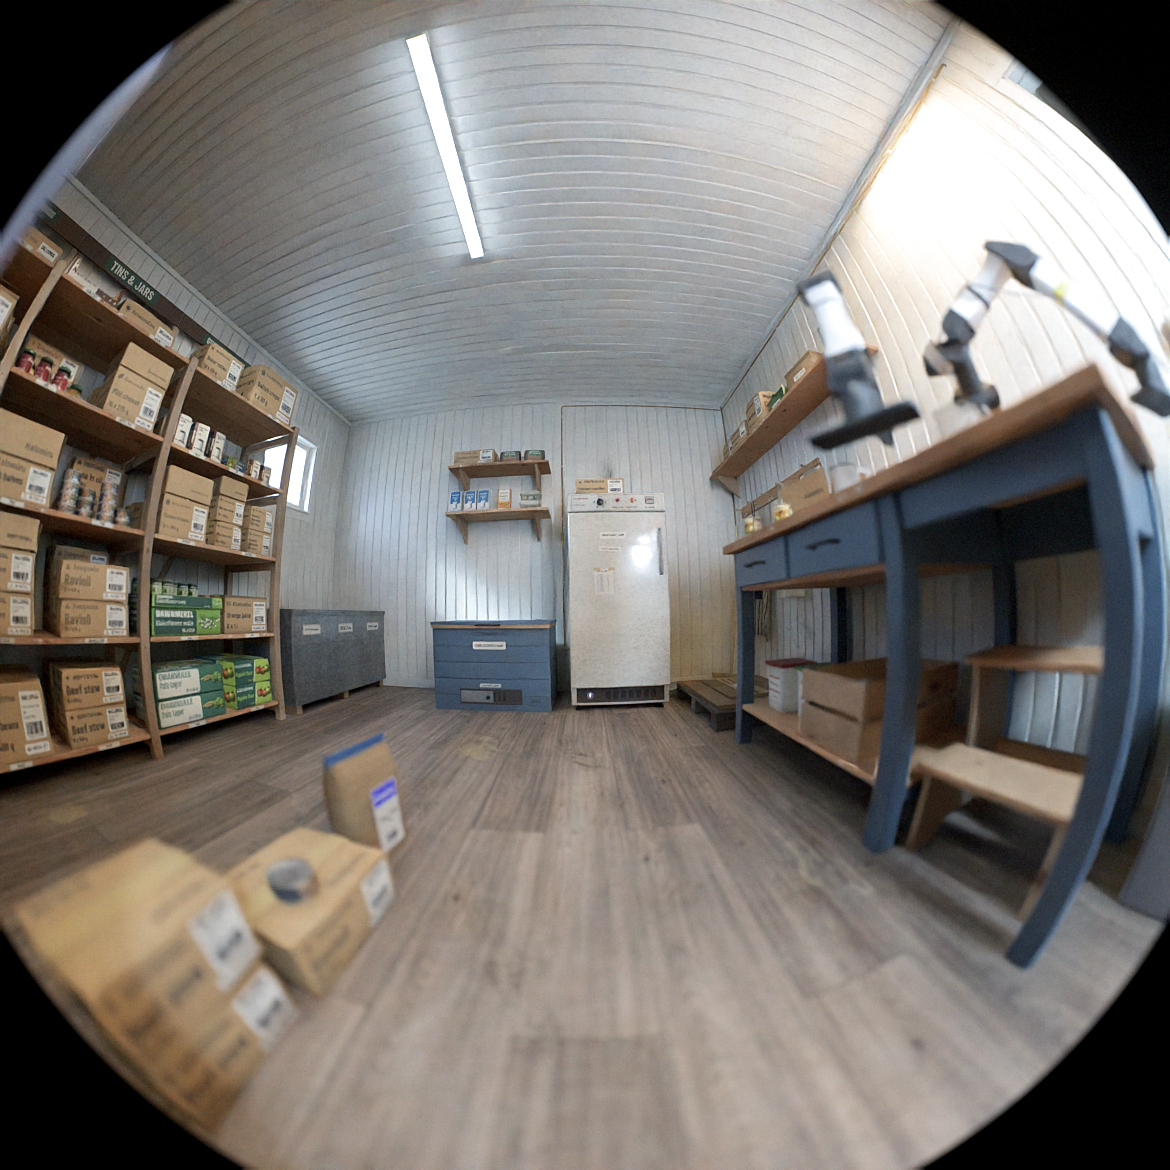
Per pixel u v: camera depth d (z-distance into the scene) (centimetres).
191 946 11.3
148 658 76.8
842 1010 20.4
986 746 52.0
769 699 137.0
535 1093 15.6
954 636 85.5
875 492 63.7
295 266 113.3
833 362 47.6
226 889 21.0
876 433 45.8
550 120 69.0
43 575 41.0
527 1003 32.0
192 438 99.3
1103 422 12.0
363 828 61.0
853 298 109.1
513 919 52.2
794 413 168.9
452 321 189.1
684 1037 24.1
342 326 171.7
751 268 143.7
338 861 47.6
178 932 11.0
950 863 39.7
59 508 38.1
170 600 90.7
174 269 70.8
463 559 282.5
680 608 279.2
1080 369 12.3
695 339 213.5
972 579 78.1
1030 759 39.8
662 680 210.1
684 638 277.4
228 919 18.7
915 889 38.3
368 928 41.2
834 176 73.1
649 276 159.7
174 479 89.7
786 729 107.0
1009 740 48.2
